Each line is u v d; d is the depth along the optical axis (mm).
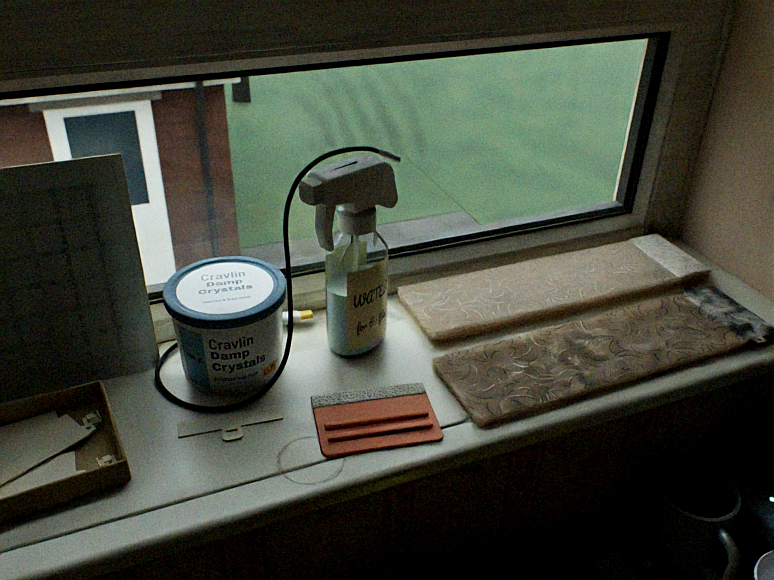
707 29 778
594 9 713
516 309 748
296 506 556
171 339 716
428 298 763
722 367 700
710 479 747
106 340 655
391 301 781
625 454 753
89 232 627
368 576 688
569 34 723
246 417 624
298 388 660
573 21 711
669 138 835
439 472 603
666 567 739
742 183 808
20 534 521
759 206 793
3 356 626
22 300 620
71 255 626
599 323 738
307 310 743
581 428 647
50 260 621
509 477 696
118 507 543
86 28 552
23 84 561
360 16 628
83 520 533
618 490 783
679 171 868
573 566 718
